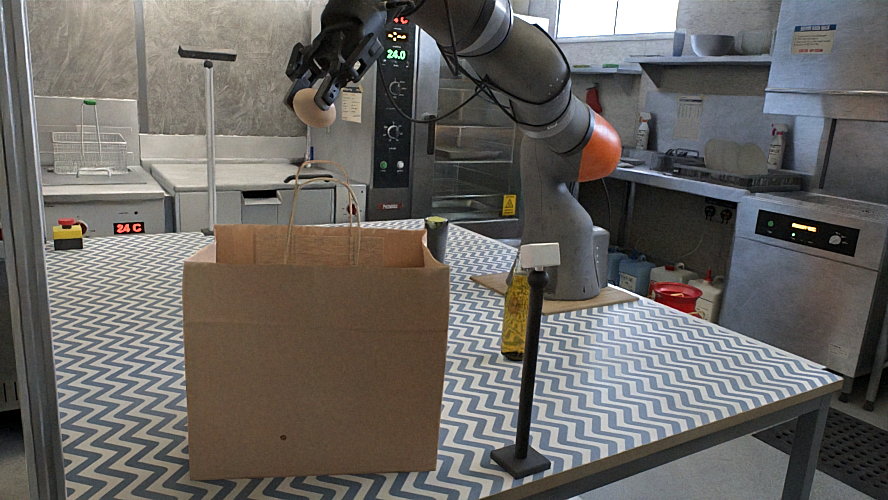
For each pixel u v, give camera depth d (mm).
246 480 817
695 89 4468
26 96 472
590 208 5427
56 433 536
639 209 4973
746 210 3407
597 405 1075
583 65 5155
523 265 820
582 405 1072
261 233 958
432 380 826
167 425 933
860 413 2995
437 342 814
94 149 2545
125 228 2321
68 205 2214
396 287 779
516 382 1142
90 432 903
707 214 4346
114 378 1065
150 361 1136
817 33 3073
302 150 3310
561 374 1186
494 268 1871
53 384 526
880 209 3375
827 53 3040
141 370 1099
